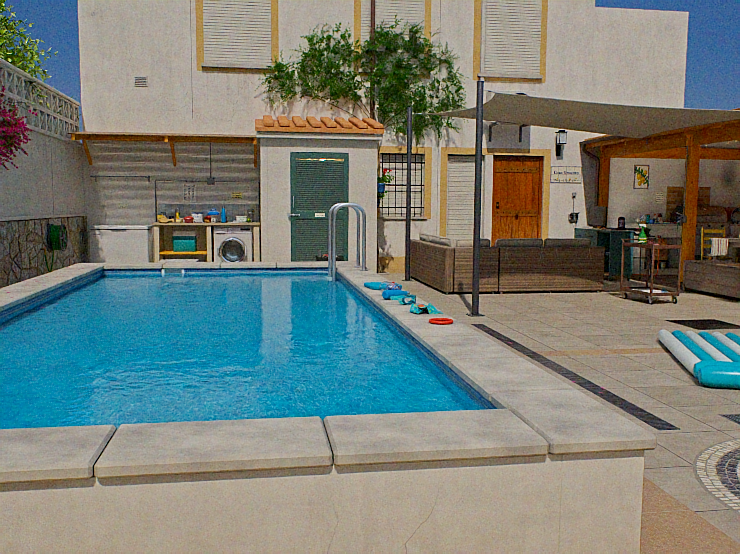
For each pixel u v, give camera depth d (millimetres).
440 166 12267
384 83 11870
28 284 6173
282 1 11566
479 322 7199
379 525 2111
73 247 10594
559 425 2291
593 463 2200
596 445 2164
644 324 7139
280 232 10766
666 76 15910
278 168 10661
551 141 12533
